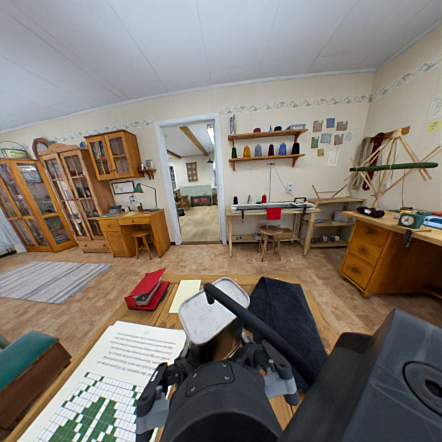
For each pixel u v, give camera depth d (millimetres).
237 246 2206
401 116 1190
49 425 168
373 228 986
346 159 1709
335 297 1121
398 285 993
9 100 1402
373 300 1047
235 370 82
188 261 1882
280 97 1554
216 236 2669
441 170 963
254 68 1349
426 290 961
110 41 961
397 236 859
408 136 1153
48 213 2318
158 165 1978
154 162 1967
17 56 961
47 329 1000
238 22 910
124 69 1229
